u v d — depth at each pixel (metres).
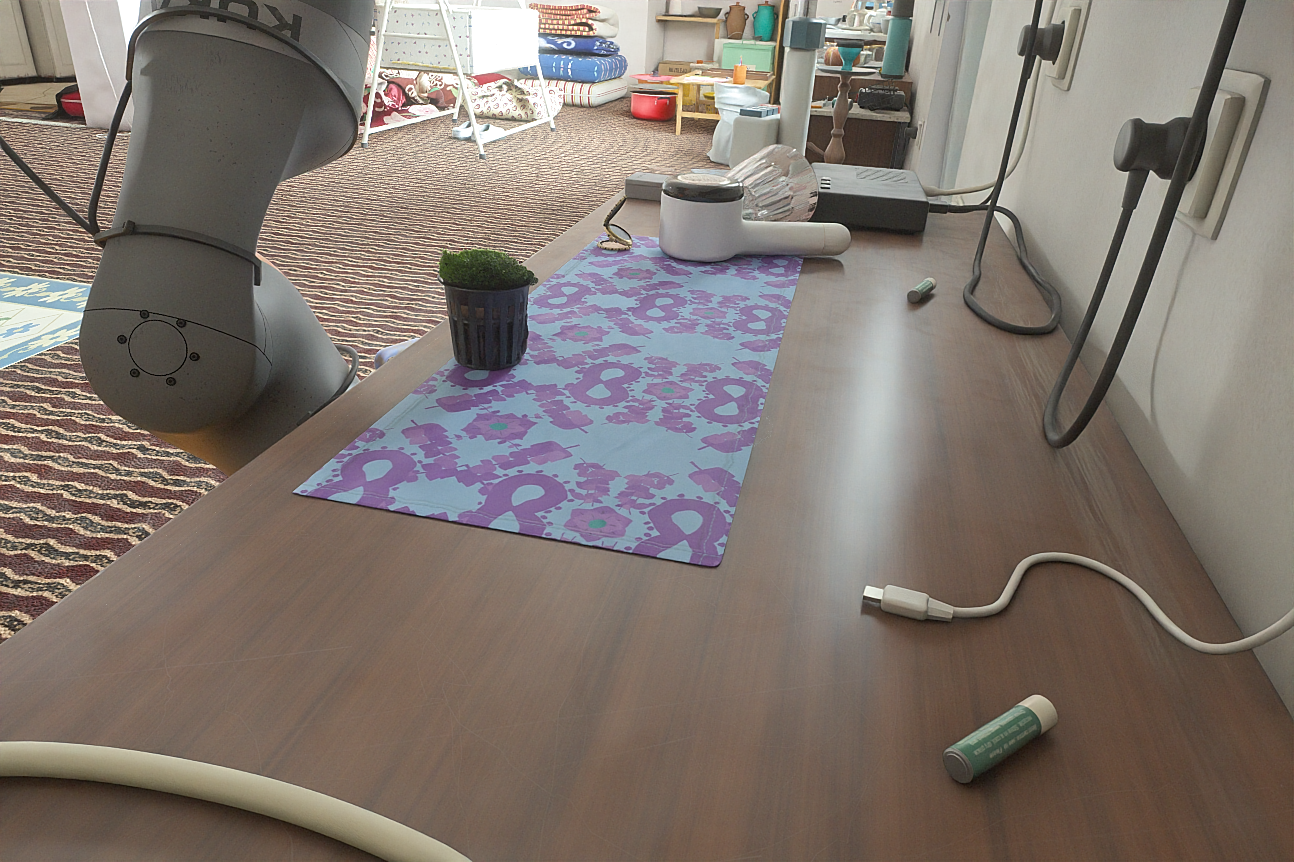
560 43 5.967
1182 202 0.481
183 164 0.495
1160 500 0.415
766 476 0.415
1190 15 0.551
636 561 0.348
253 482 0.386
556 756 0.257
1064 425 0.485
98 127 4.277
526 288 0.500
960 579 0.348
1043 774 0.261
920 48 3.215
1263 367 0.395
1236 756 0.271
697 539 0.363
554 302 0.627
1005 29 1.287
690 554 0.353
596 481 0.401
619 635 0.307
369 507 0.373
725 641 0.307
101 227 2.676
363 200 3.185
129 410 0.503
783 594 0.333
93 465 1.407
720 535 0.366
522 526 0.364
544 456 0.420
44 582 1.136
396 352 1.700
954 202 1.497
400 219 2.960
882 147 3.142
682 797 0.246
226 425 0.533
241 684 0.276
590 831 0.235
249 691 0.274
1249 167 0.439
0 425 1.511
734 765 0.258
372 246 2.643
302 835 0.229
